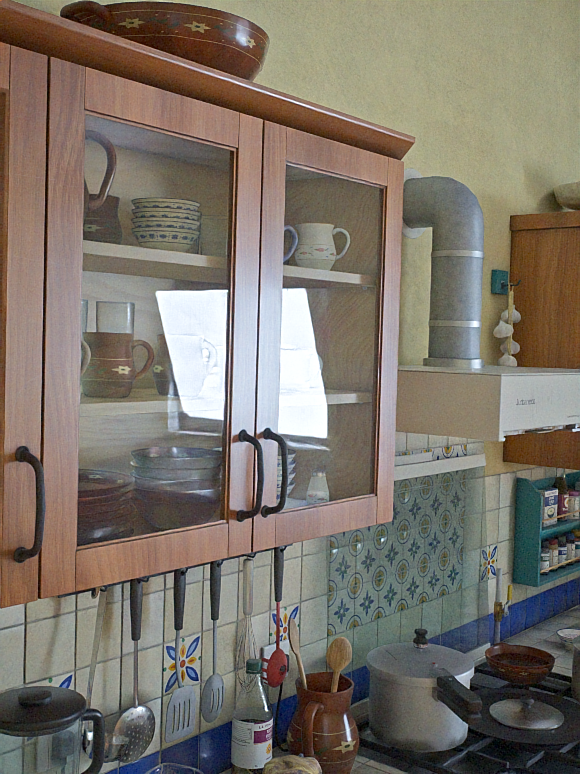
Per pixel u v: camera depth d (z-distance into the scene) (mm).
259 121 1516
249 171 1504
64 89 1229
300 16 2089
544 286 2819
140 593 1742
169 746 1883
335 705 1953
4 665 1579
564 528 3068
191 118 1403
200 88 1418
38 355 1218
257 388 1543
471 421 1929
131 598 1734
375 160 1763
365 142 1747
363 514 1788
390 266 1817
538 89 2981
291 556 2141
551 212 3094
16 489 1203
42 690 1411
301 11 2091
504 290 2828
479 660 2694
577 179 3235
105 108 1281
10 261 1180
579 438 2756
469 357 2330
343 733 1954
